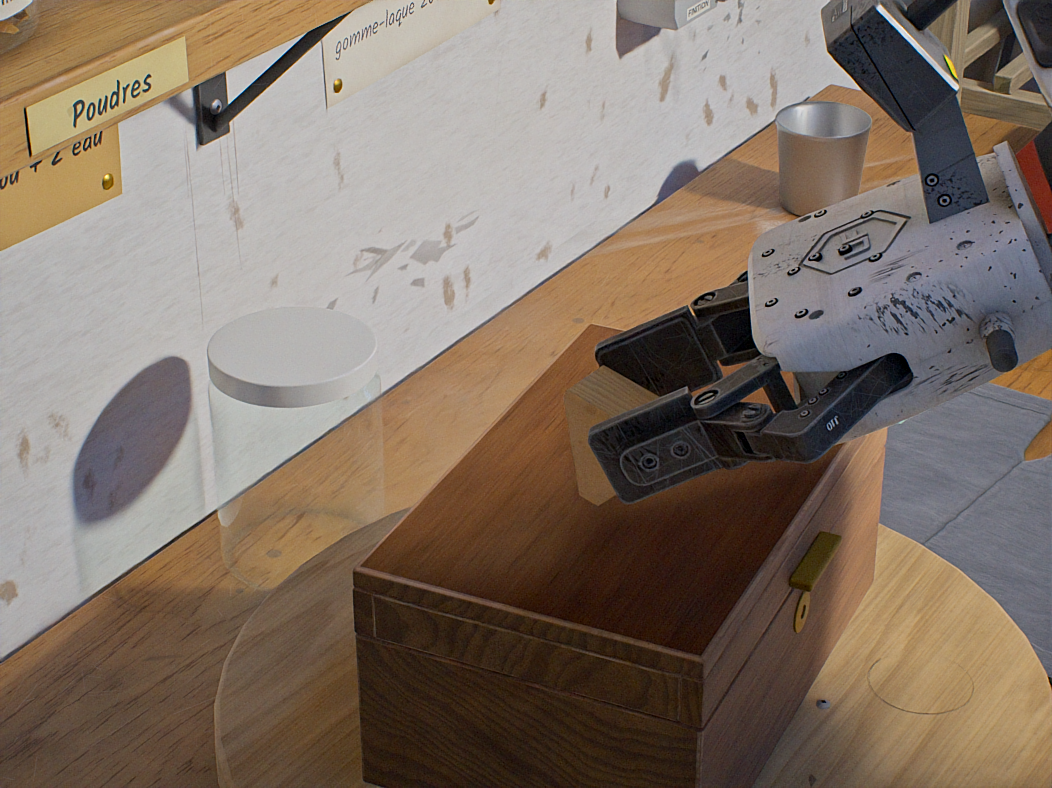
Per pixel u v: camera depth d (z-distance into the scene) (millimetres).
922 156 765
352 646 1114
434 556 965
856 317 755
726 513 994
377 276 1473
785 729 1043
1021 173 796
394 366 1519
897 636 1119
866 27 738
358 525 1340
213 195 1305
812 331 759
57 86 885
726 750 955
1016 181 762
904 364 768
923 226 779
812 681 1072
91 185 1212
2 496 1219
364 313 1471
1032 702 1072
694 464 791
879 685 1084
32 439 1228
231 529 1337
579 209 1679
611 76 1666
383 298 1486
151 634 1244
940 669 1095
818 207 1704
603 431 795
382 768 1003
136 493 1318
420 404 1466
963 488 1360
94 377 1258
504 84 1543
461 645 950
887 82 746
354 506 1358
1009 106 2085
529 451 1041
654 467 793
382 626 965
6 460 1215
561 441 1049
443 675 962
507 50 1534
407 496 1368
